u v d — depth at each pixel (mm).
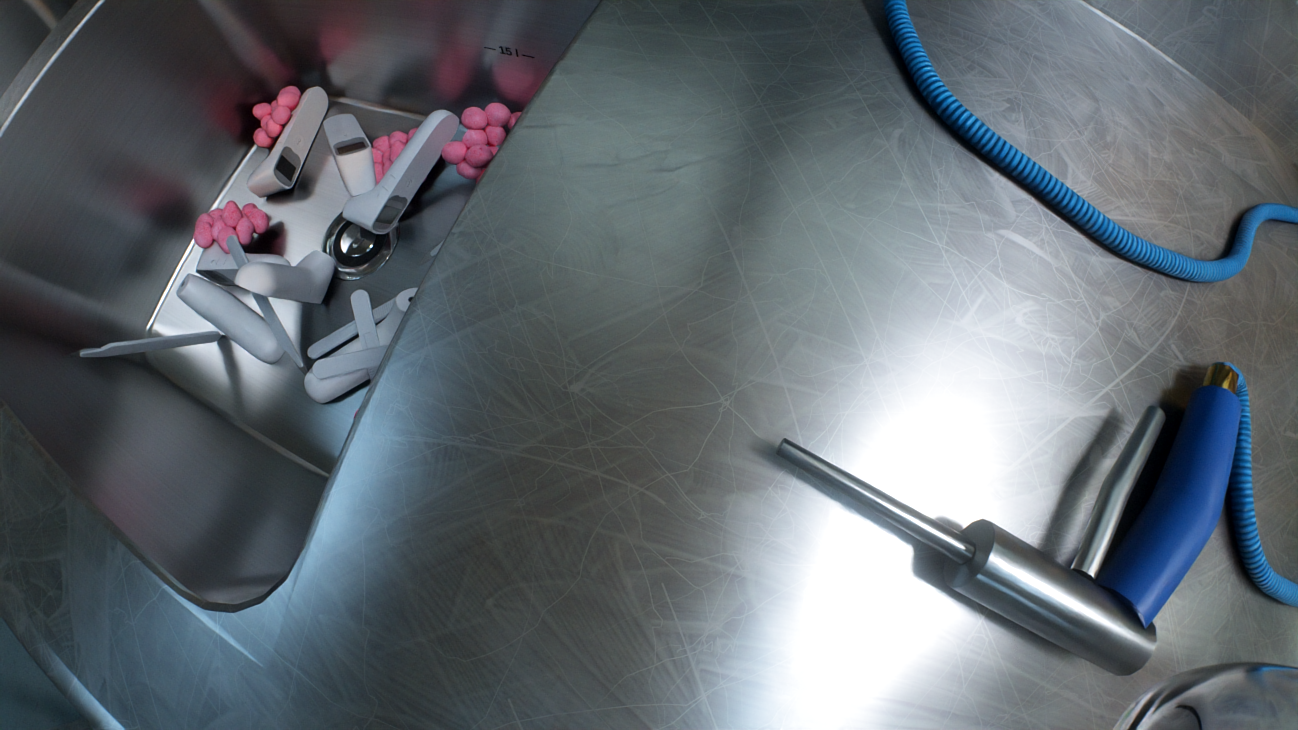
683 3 222
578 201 189
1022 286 184
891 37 221
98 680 130
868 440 167
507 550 156
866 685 145
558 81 206
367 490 159
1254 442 167
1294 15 151
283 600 148
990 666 145
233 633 143
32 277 286
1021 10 238
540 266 182
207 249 422
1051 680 142
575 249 184
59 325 316
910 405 170
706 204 190
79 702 125
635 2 222
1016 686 142
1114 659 122
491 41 373
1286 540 152
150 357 425
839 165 196
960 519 159
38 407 187
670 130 199
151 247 411
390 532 156
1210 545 154
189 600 145
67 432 189
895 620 150
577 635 149
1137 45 242
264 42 432
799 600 153
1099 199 199
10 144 230
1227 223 203
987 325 179
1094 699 139
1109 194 201
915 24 225
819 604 152
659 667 147
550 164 194
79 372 276
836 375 173
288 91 453
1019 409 170
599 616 151
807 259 184
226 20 383
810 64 212
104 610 139
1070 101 217
